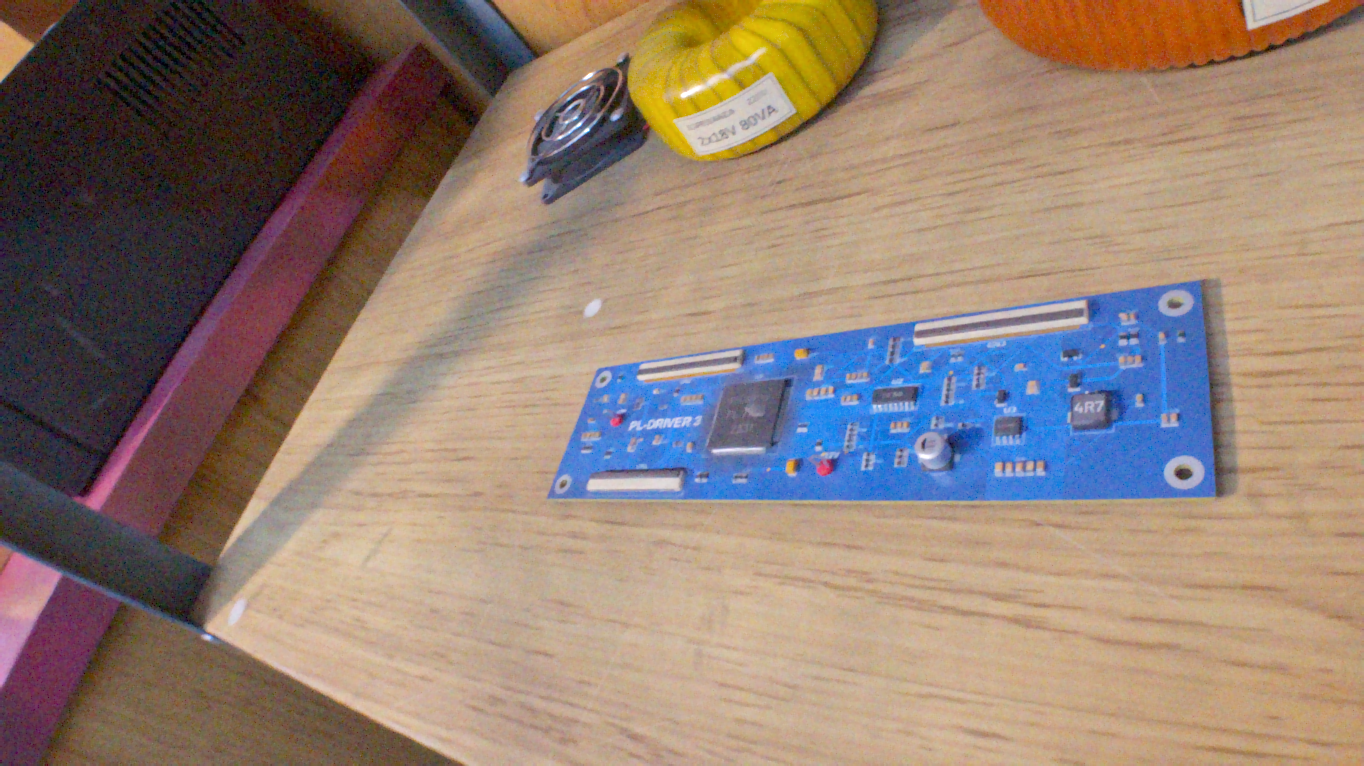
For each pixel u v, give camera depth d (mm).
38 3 612
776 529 178
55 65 388
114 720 369
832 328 203
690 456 203
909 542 156
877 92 251
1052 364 155
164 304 434
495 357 305
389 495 294
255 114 479
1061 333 158
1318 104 151
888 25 270
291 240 452
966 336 171
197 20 451
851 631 153
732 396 204
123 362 415
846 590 159
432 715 211
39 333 382
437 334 350
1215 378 136
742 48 242
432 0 476
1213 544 122
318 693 457
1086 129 188
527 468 250
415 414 318
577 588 206
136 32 422
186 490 408
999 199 193
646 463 212
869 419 175
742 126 256
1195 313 142
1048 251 175
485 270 357
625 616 190
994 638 136
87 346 400
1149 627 121
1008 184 194
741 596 173
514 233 361
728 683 163
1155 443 134
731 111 252
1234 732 105
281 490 359
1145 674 118
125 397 415
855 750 139
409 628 240
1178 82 178
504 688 201
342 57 566
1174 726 111
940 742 131
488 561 235
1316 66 156
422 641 232
